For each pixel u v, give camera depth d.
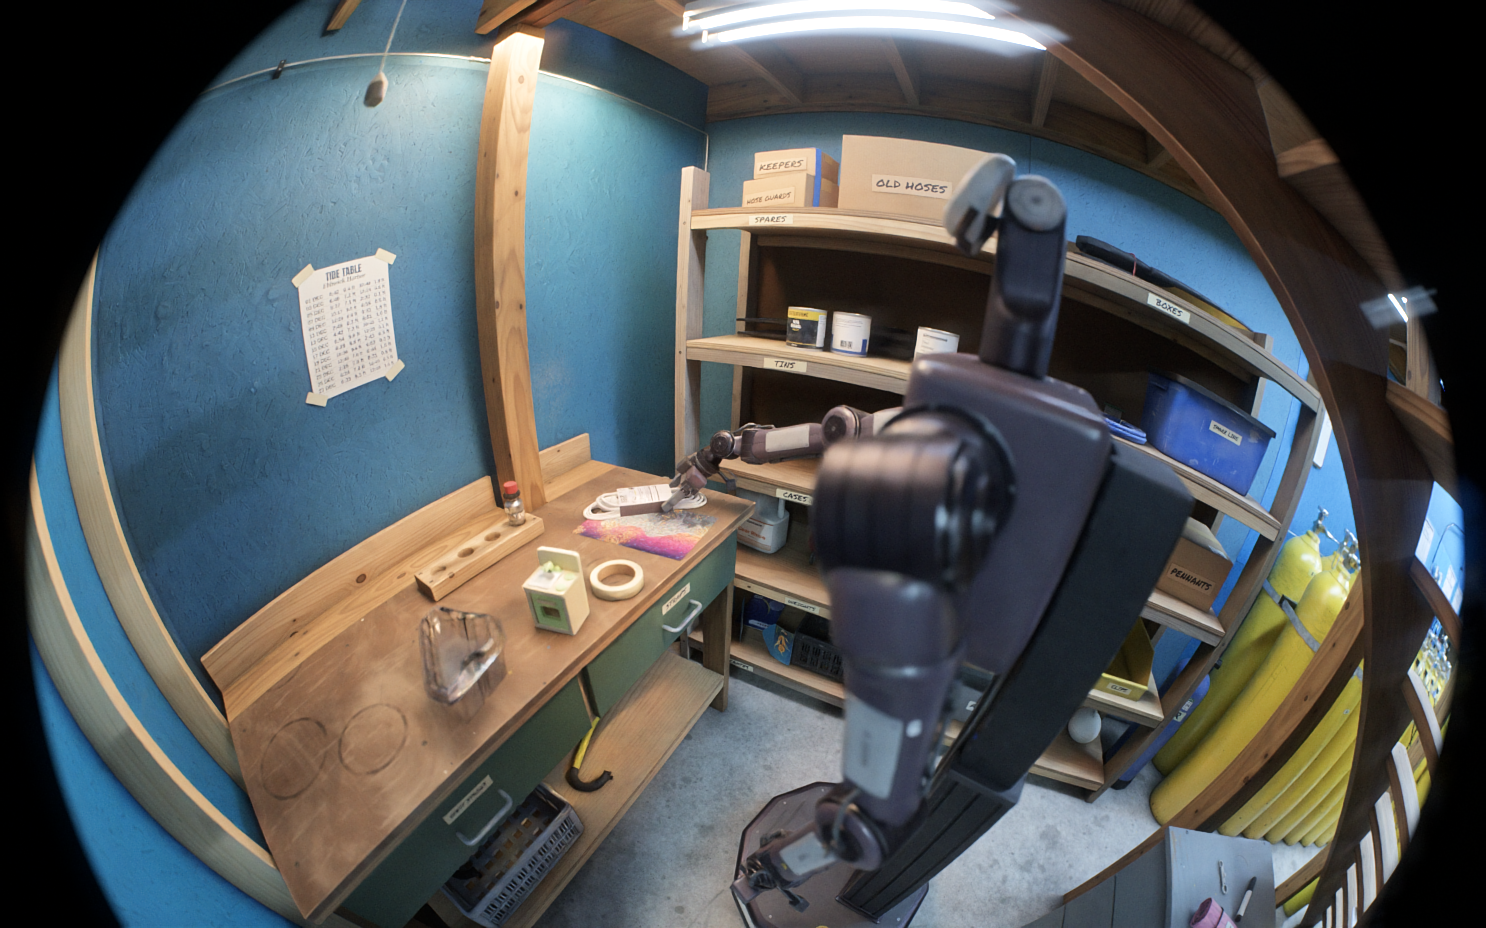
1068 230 0.894
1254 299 0.573
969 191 0.254
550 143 0.760
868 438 0.263
